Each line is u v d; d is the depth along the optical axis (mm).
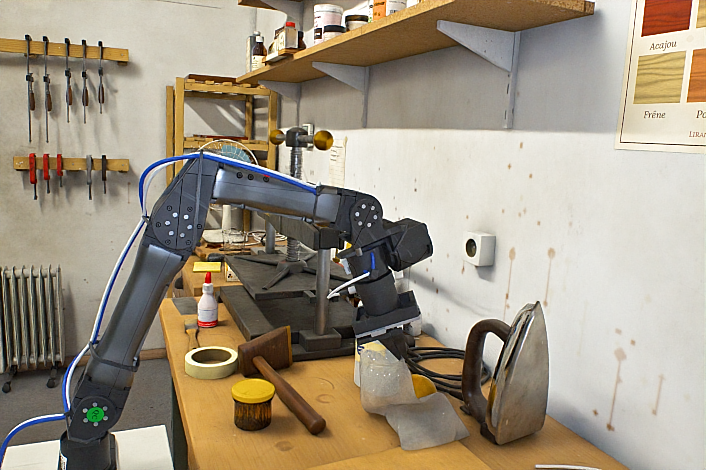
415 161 1400
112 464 724
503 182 1080
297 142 1250
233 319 1286
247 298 1359
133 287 671
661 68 752
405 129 1446
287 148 2457
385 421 895
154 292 680
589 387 884
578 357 906
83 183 2785
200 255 1835
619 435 829
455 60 1224
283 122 2510
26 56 2524
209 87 2400
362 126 1671
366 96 1659
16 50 2460
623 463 822
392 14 1007
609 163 841
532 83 997
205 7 2868
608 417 849
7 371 2781
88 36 2674
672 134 740
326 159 1999
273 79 2160
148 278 674
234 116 3032
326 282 1118
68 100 2572
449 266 1264
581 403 900
